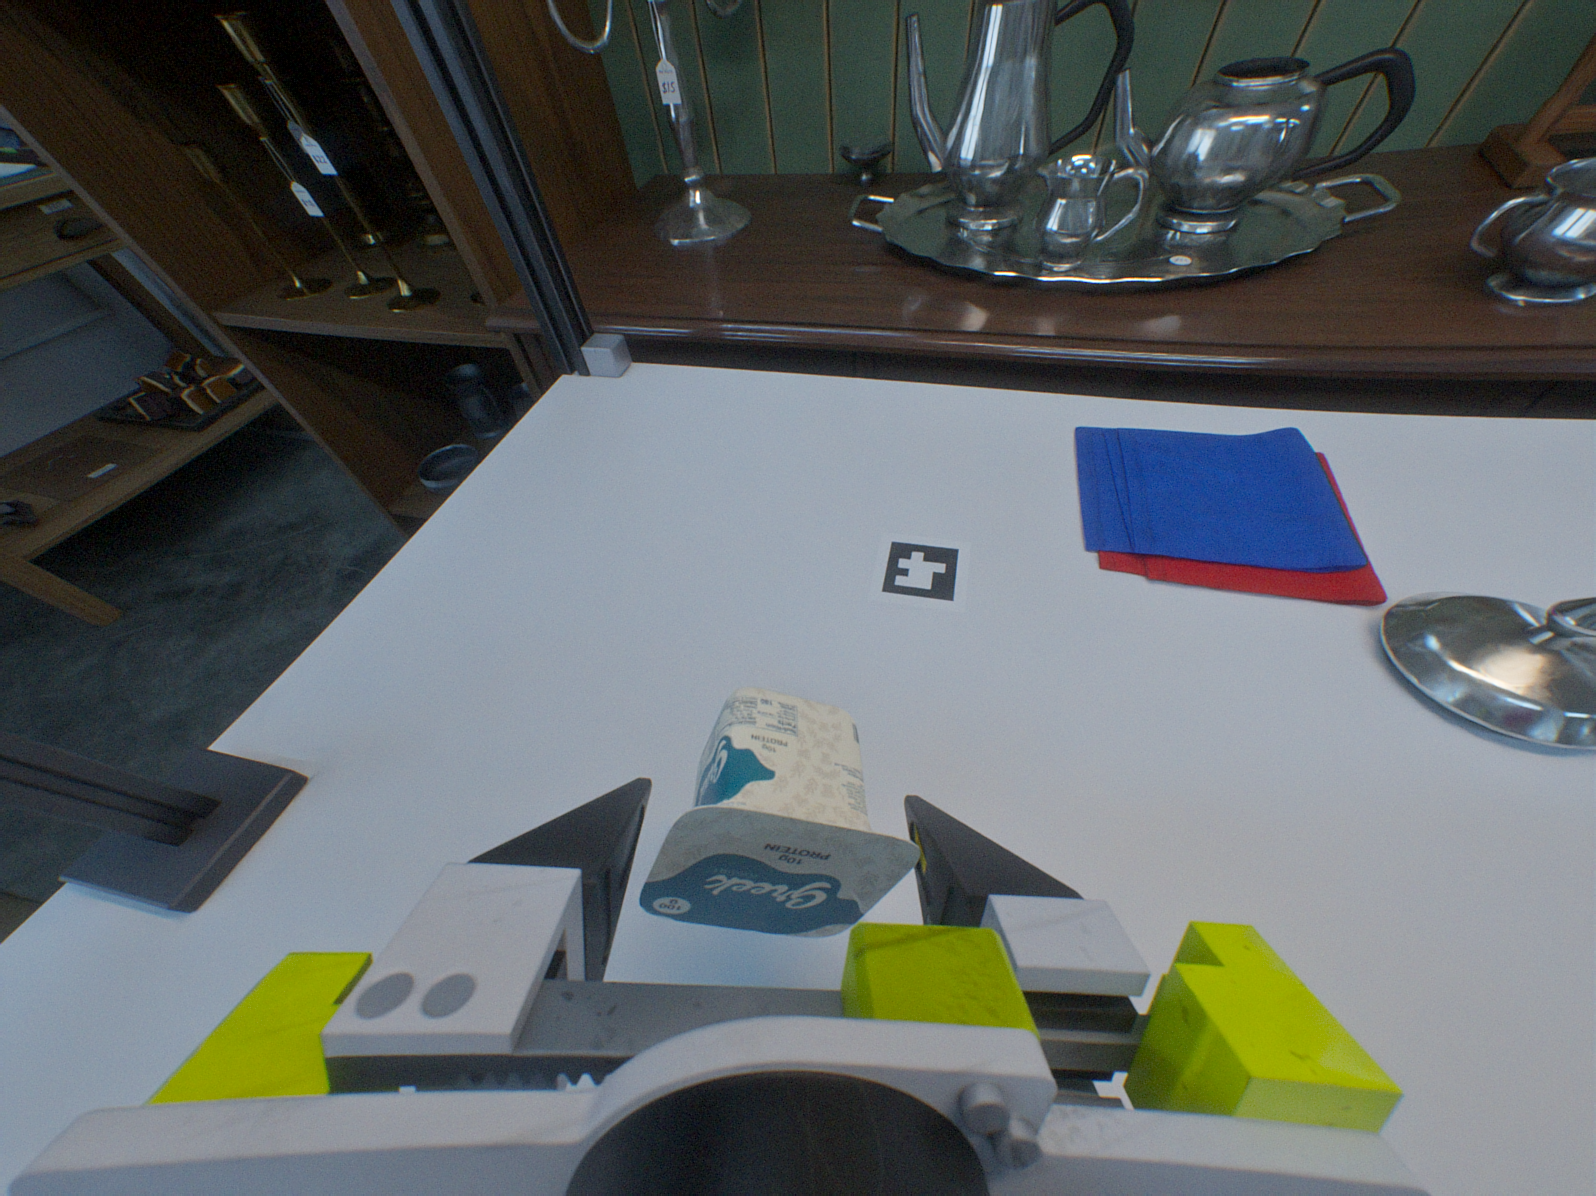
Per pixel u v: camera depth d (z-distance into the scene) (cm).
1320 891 22.7
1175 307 53.3
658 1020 8.2
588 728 29.7
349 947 24.2
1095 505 36.2
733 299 61.4
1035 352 52.3
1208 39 67.1
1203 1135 7.7
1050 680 29.3
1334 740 26.3
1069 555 34.4
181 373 189.2
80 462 174.8
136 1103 21.9
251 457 211.5
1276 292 53.4
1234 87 54.4
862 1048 6.8
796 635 32.3
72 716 145.6
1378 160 69.0
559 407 48.8
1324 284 53.4
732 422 45.4
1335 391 50.5
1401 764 25.5
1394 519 34.1
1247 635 30.0
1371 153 70.5
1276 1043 8.1
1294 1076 7.7
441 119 59.9
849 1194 5.7
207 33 81.9
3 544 153.8
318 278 89.3
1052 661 30.0
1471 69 65.2
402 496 114.8
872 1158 6.0
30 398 186.3
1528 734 25.0
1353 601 30.5
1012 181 62.7
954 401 44.9
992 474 39.3
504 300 70.5
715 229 71.6
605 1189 6.2
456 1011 7.7
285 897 25.7
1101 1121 7.6
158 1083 22.1
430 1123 6.9
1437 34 63.9
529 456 44.8
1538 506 33.8
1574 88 58.5
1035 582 33.3
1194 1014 8.6
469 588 36.5
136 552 182.5
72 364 192.8
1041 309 55.1
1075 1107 7.7
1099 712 28.0
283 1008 8.6
